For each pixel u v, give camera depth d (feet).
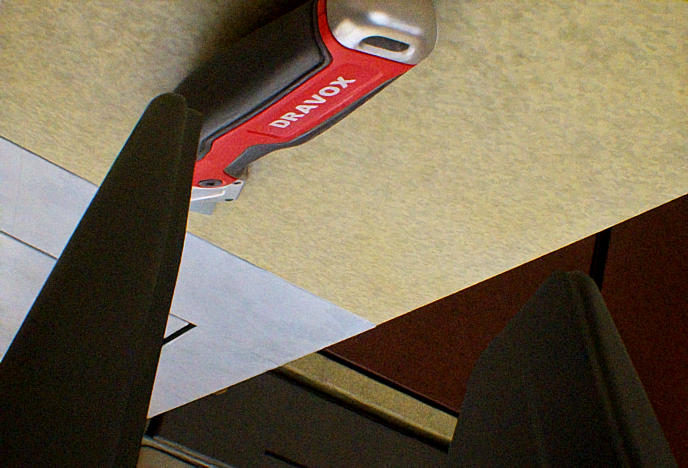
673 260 4.463
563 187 0.953
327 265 1.246
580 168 0.918
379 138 0.967
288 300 1.377
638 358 4.189
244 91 0.796
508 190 0.985
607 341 0.219
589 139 0.875
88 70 0.998
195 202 1.114
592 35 0.758
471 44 0.808
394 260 1.185
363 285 1.269
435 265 1.167
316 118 0.834
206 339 1.613
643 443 0.198
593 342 0.218
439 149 0.955
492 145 0.925
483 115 0.889
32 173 1.248
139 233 0.166
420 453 3.544
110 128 1.092
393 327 3.628
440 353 3.697
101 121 1.083
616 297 4.219
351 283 1.273
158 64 0.956
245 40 0.802
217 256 1.314
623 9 0.723
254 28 0.867
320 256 1.229
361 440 3.444
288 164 1.057
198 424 3.173
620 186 0.925
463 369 3.728
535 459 0.217
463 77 0.849
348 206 1.101
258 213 1.174
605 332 0.221
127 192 0.171
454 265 1.154
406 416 3.533
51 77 1.029
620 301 4.225
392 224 1.110
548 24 0.761
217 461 3.170
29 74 1.036
